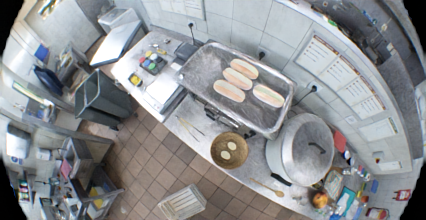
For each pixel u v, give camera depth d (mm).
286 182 538
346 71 370
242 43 744
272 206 1282
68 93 1415
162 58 957
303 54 503
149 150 1636
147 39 1179
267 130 465
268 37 583
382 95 241
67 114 1368
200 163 1560
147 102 846
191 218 1281
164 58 1047
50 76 888
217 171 1515
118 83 1971
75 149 798
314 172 443
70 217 402
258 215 1251
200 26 823
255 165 719
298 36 457
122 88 2035
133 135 1719
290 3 380
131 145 1663
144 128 1752
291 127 544
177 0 661
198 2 606
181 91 918
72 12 1380
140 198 1376
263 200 1330
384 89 216
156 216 1278
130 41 1472
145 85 958
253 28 593
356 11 883
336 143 618
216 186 1444
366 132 444
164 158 1594
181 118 824
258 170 706
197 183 1468
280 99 484
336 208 429
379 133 334
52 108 990
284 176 505
